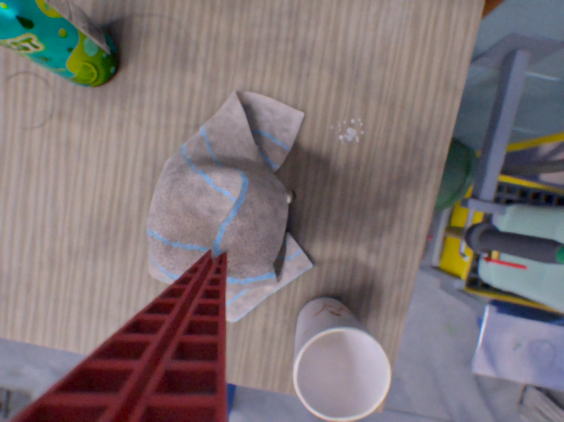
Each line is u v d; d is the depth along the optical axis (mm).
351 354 259
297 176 279
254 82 273
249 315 288
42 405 65
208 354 90
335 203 282
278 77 273
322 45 272
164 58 271
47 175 277
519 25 364
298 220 282
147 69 271
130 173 278
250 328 289
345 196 281
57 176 277
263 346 290
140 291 285
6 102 272
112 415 63
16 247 281
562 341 700
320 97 275
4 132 274
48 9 187
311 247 284
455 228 458
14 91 272
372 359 229
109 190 279
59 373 1179
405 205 282
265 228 173
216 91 273
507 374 704
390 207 282
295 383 202
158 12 268
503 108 406
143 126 275
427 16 271
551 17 341
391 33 271
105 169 277
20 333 287
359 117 276
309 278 286
